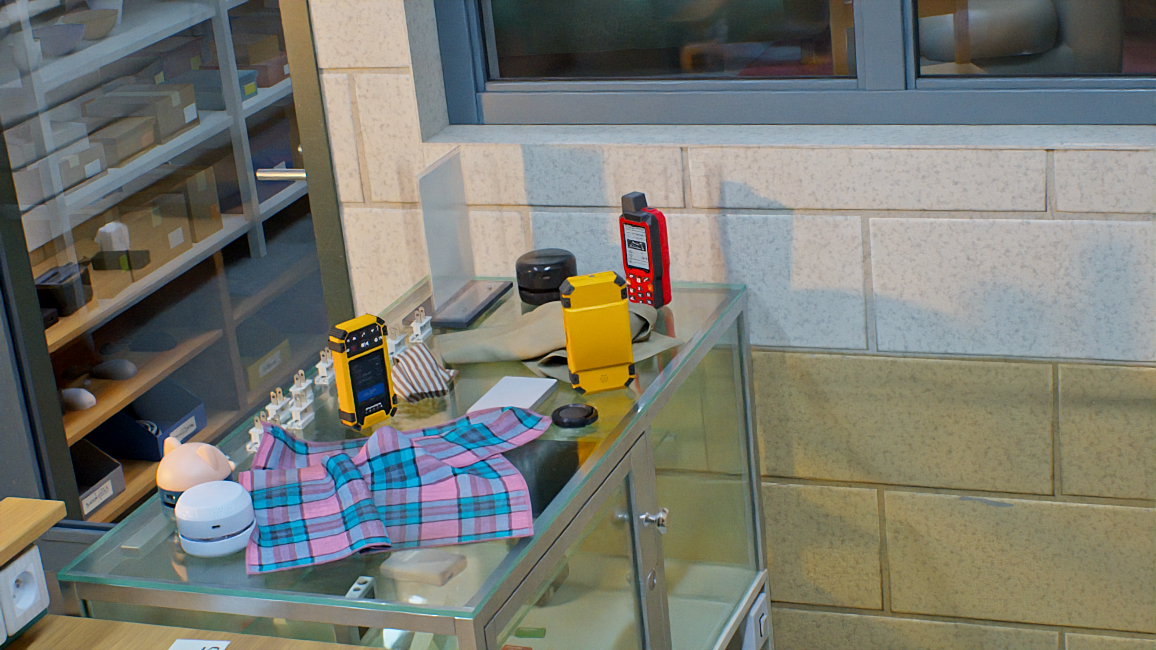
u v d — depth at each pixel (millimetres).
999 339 2861
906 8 2841
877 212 2858
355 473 2394
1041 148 2739
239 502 2264
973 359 2888
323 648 2158
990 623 3032
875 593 3077
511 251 3080
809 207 2887
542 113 3083
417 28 3035
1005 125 2844
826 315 2939
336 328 2529
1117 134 2751
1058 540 2940
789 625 3150
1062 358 2841
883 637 3100
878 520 3033
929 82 2868
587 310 2563
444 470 2392
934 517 2996
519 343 2730
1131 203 2726
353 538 2266
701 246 2968
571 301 2557
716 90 2980
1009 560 2979
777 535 3099
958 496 2972
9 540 2145
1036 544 2954
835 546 3071
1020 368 2865
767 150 2877
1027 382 2869
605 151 2965
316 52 3070
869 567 3064
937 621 3061
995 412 2902
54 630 2257
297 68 3083
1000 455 2924
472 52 3096
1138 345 2794
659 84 3011
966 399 2910
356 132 3102
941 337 2890
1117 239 2751
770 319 2972
